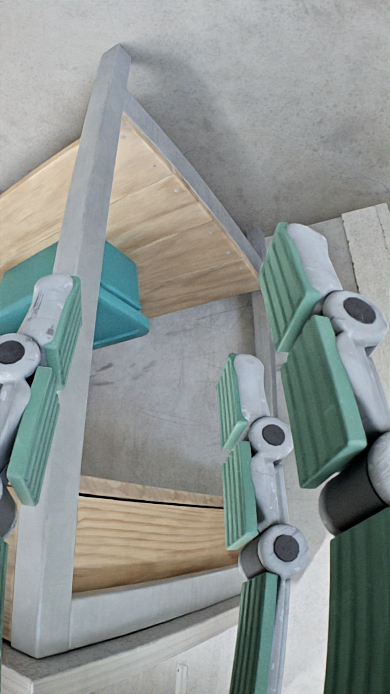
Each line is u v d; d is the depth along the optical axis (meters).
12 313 0.768
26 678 0.251
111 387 1.210
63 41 0.506
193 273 0.877
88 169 0.423
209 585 0.531
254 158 0.744
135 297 0.818
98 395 1.236
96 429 1.205
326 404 0.066
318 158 0.714
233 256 0.801
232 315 1.010
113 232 0.753
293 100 0.587
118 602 0.377
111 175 0.447
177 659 0.858
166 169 0.585
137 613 0.399
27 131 0.704
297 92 0.568
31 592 0.308
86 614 0.341
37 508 0.327
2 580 0.082
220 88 0.588
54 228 0.746
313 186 0.795
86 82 0.592
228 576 0.582
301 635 0.712
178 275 0.889
